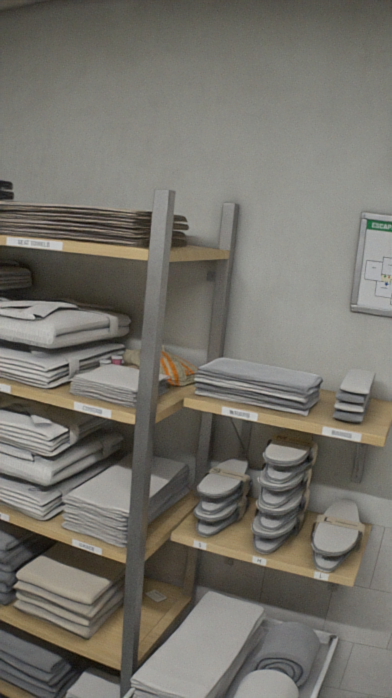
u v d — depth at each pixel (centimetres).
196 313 163.1
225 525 145.2
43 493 145.1
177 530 142.8
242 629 144.5
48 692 158.8
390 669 156.8
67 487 150.4
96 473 162.7
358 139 140.2
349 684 162.4
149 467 128.5
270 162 149.3
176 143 157.8
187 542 140.1
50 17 166.3
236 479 146.9
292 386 129.3
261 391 131.0
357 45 136.0
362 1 133.1
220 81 150.6
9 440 144.1
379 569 154.2
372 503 152.5
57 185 173.4
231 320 159.7
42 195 175.8
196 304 162.7
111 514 135.4
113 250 121.8
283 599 166.2
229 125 151.7
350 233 144.7
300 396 128.3
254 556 134.1
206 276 160.4
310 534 145.9
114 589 158.4
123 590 164.4
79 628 147.3
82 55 164.2
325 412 132.9
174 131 157.5
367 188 141.4
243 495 147.8
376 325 145.8
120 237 126.6
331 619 161.5
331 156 143.4
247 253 155.3
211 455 166.7
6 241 131.7
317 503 158.2
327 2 136.5
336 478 155.2
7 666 162.4
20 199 179.1
